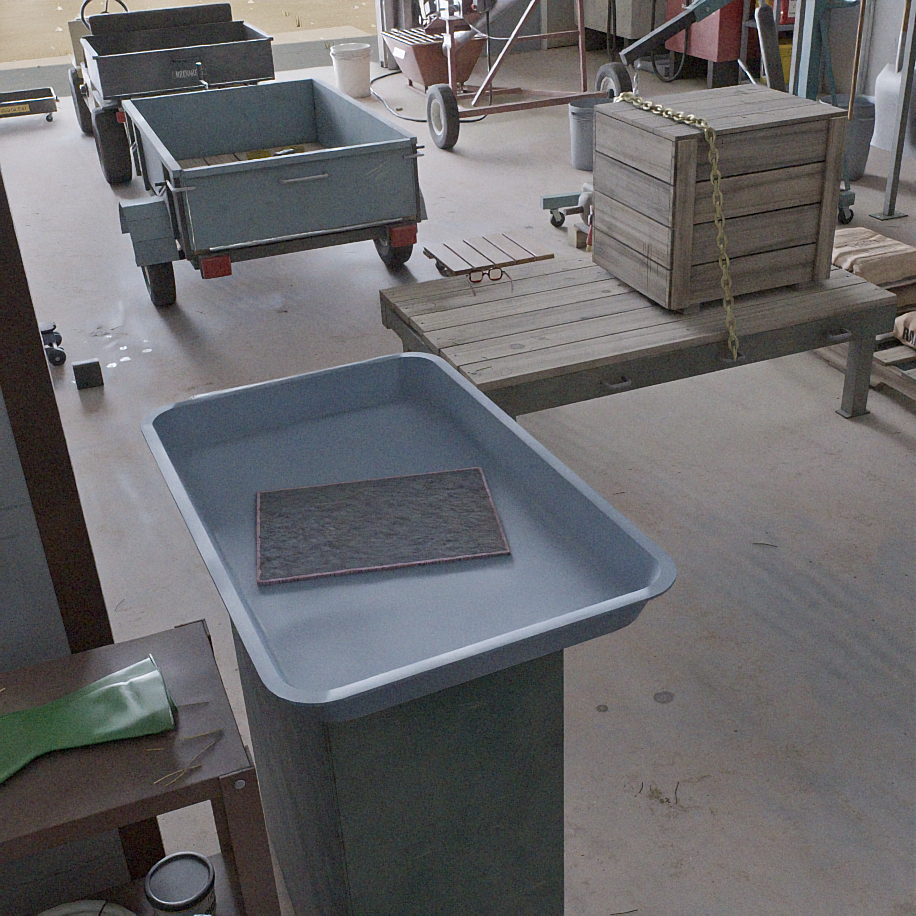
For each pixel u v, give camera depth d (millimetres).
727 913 2165
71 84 8299
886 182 6315
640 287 3775
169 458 1612
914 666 2760
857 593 3027
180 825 2424
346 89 8978
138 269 5615
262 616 1364
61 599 1510
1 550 1451
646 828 2357
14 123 8774
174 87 6589
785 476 3577
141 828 1726
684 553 3230
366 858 1421
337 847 1418
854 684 2714
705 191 3499
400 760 1370
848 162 6304
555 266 4131
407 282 5275
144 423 1696
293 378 1812
